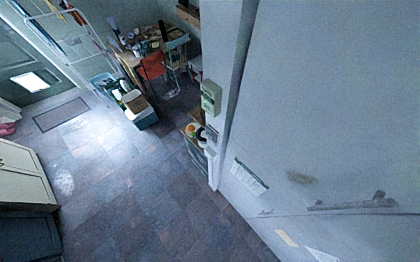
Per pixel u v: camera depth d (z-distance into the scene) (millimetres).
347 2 203
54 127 2509
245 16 301
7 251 1325
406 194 293
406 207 308
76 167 2174
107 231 1787
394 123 240
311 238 688
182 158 2214
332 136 317
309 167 419
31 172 1919
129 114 2224
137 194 1974
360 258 514
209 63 442
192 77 2841
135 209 1888
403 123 234
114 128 2496
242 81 408
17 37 2239
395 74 210
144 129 2481
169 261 1642
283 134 414
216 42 374
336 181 383
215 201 1916
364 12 199
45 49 2281
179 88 2890
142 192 1985
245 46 363
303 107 323
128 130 2474
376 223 380
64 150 2308
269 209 868
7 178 1655
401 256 393
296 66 285
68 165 2191
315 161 390
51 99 2802
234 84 445
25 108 2697
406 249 370
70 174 2126
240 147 661
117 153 2270
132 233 1769
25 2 1985
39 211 1724
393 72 210
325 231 566
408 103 219
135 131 2462
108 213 1876
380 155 279
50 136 2430
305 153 398
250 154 630
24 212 1603
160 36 2383
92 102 2780
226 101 493
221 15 321
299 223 685
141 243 1722
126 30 2718
